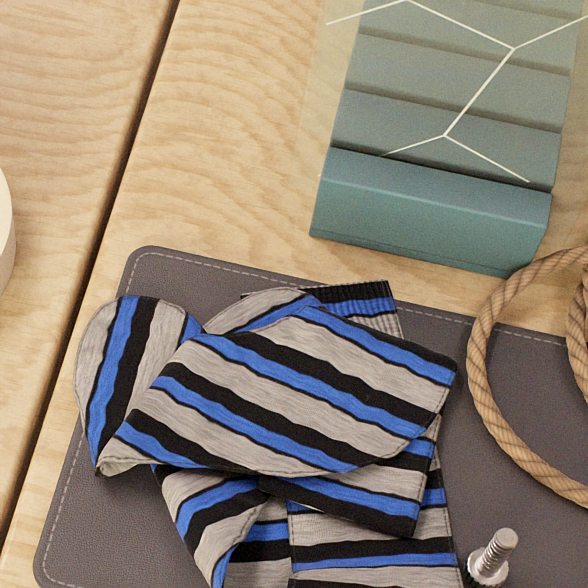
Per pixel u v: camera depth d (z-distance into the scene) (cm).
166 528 52.9
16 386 55.8
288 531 52.6
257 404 54.0
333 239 58.7
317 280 58.1
